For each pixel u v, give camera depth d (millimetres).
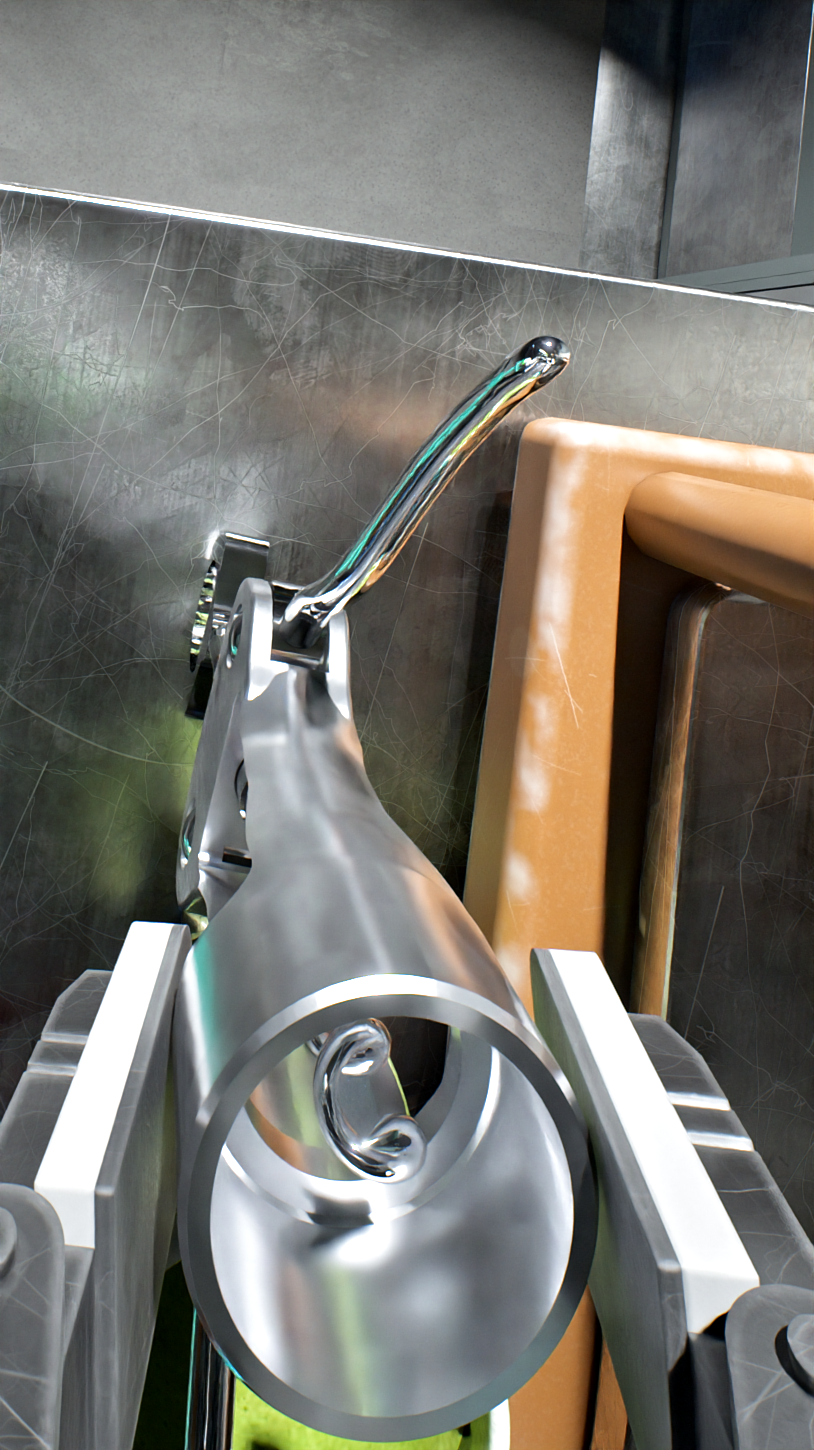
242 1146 84
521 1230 76
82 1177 67
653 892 201
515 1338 71
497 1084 86
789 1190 205
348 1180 85
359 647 253
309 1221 84
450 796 252
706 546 183
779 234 876
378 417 258
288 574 253
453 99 1095
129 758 248
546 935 207
